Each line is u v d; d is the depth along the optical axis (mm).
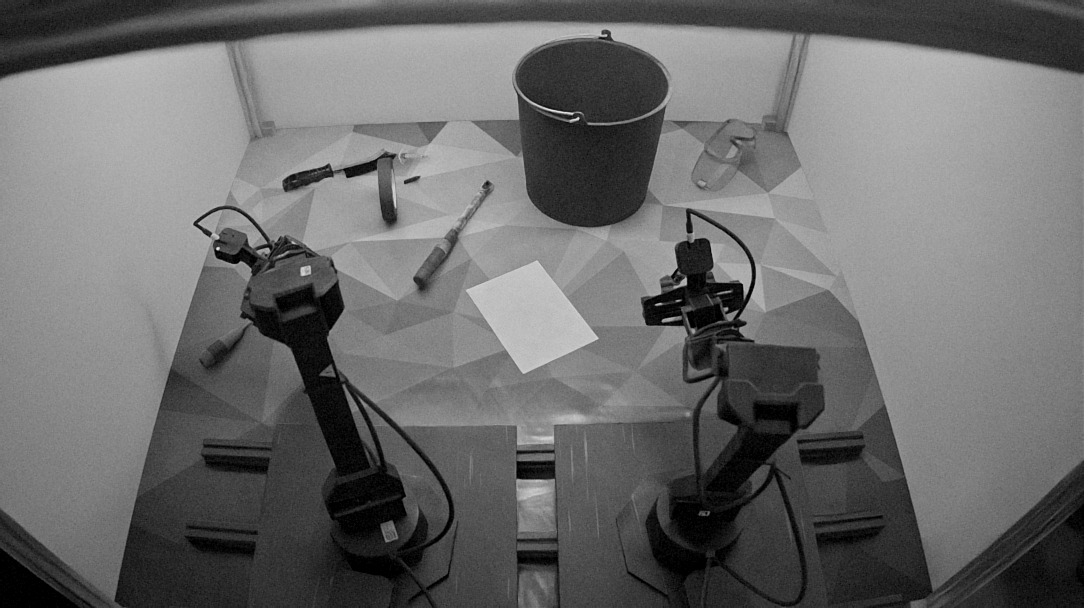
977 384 919
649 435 1154
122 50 263
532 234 1485
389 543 956
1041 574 1784
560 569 1015
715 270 1422
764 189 1573
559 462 1126
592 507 1077
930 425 1052
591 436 1154
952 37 261
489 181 1557
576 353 1301
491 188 1556
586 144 1322
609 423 1211
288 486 1095
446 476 1111
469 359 1294
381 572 979
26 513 792
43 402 860
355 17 261
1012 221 829
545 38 1560
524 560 1061
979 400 912
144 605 989
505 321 1346
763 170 1614
